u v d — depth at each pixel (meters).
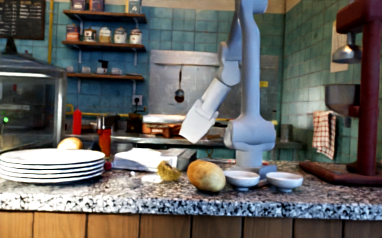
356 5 0.854
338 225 0.668
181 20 2.989
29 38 2.919
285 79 2.937
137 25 2.966
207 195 0.670
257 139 0.823
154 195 0.653
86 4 2.955
